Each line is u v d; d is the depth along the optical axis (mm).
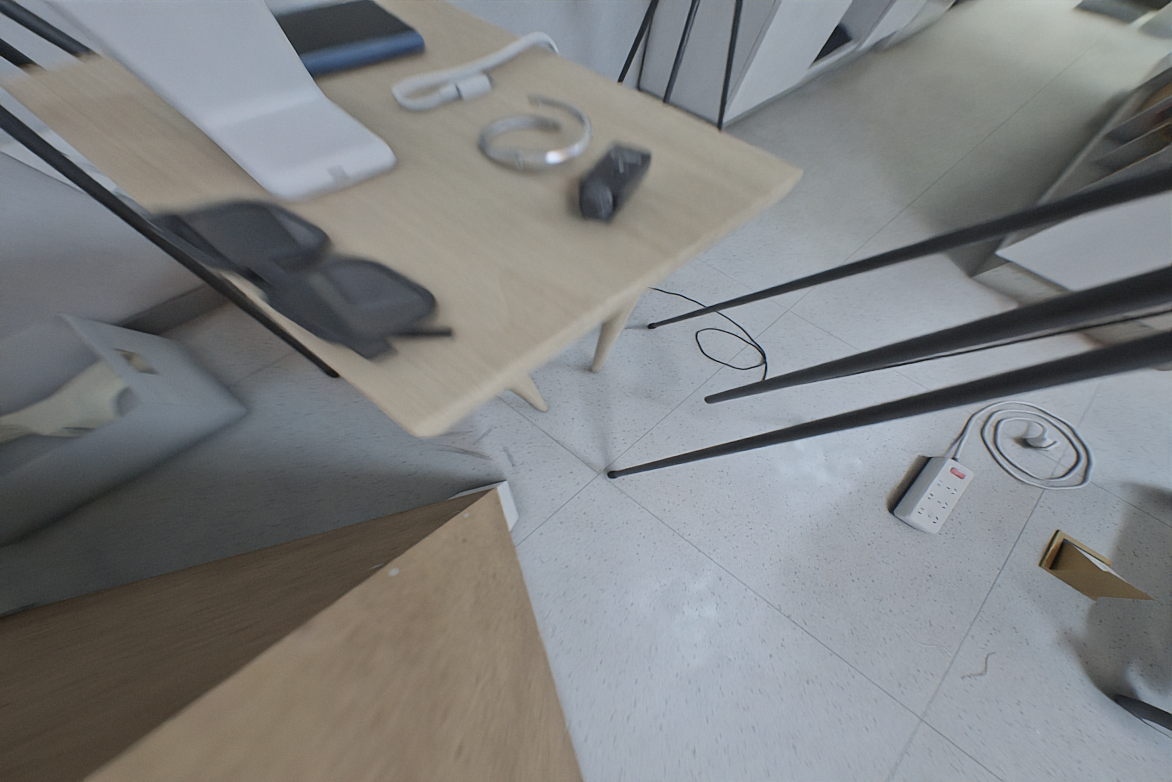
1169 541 593
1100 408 695
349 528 417
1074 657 514
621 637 491
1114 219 592
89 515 514
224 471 550
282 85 138
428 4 207
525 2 587
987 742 467
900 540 568
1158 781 461
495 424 607
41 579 479
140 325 602
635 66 868
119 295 552
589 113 171
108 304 552
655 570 528
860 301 772
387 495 549
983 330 181
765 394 663
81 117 148
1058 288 731
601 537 543
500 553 388
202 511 525
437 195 142
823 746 455
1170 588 562
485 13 562
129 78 161
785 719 465
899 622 519
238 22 113
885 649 504
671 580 524
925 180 967
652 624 500
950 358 723
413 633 192
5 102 351
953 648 510
